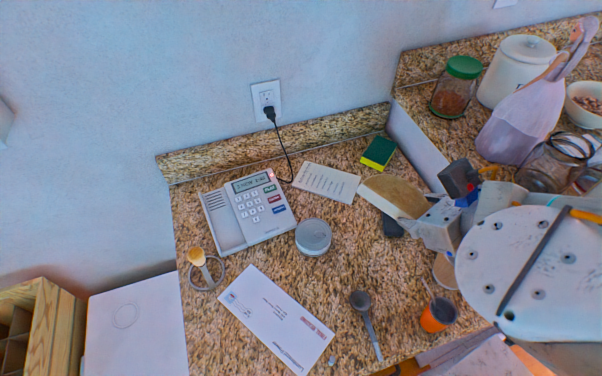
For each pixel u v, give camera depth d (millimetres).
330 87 851
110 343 1021
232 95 774
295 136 915
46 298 961
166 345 1014
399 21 767
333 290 705
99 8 559
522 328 213
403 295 695
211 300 696
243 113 824
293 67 770
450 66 729
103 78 649
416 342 636
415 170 936
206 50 673
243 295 699
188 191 884
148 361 987
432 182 872
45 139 707
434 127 797
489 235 257
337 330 653
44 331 915
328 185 879
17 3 519
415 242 773
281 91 811
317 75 809
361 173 911
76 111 682
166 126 780
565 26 929
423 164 890
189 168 878
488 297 232
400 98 891
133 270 1205
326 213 830
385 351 628
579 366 199
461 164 432
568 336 198
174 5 592
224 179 908
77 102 668
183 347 1010
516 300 218
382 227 800
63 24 559
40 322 909
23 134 683
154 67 665
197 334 654
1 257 935
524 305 213
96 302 1103
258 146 898
